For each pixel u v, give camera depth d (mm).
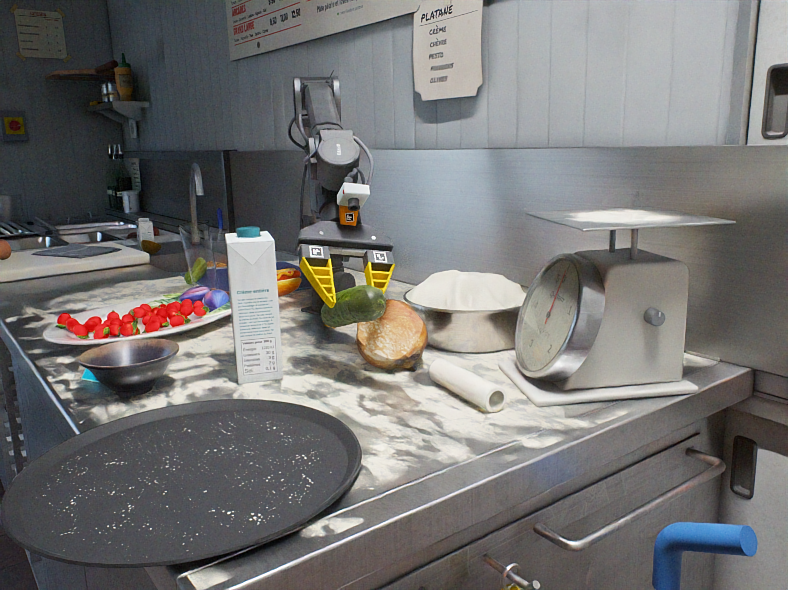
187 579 507
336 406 828
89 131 3254
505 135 1280
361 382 908
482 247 1310
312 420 782
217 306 1264
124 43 3092
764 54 878
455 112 1382
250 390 888
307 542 549
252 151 2077
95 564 512
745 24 876
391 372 943
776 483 949
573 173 1109
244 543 531
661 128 1022
